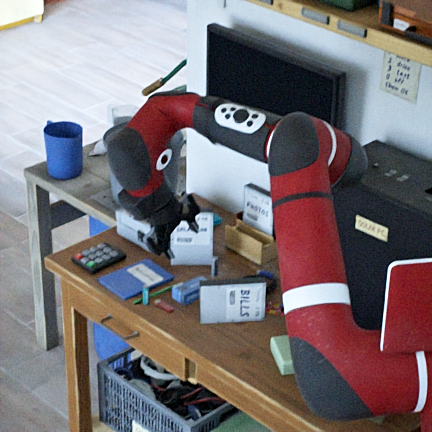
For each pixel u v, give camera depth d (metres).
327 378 1.882
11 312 4.091
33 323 4.037
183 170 3.620
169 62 6.008
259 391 2.540
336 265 1.949
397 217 2.490
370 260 2.588
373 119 2.728
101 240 3.065
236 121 2.260
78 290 2.970
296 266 1.944
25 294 4.188
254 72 2.847
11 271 4.315
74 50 6.129
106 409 3.247
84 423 3.231
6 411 3.634
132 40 6.257
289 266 1.953
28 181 3.624
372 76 2.687
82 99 5.609
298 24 2.799
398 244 2.512
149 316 2.774
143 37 6.296
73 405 3.202
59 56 6.057
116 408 3.253
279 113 2.833
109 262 2.948
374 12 2.454
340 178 2.117
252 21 2.906
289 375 2.589
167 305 2.799
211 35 2.914
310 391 1.900
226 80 2.928
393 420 2.463
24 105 5.543
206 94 3.002
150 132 2.338
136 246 3.042
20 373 3.798
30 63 5.976
